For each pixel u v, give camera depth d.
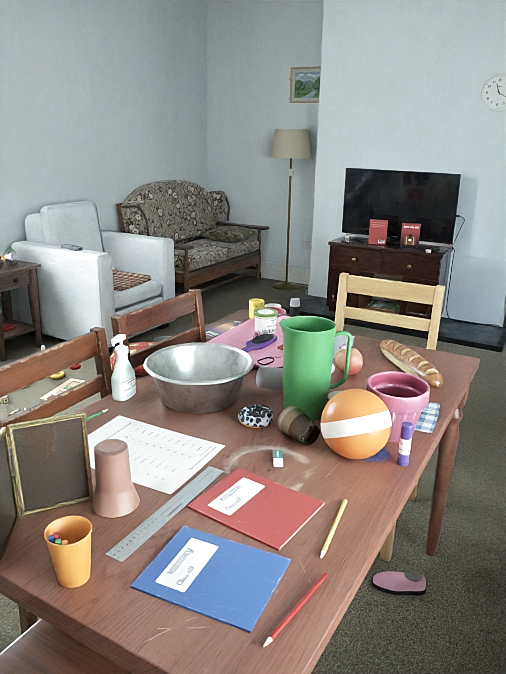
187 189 5.421
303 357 1.316
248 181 5.728
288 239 5.448
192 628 0.786
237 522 1.005
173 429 1.327
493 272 4.337
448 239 4.313
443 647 1.640
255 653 0.749
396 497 1.090
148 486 1.107
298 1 4.963
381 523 1.015
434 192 4.266
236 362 1.540
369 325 4.438
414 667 1.575
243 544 0.950
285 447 1.261
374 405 1.166
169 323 4.461
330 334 1.314
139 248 4.184
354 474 1.163
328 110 4.617
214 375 1.580
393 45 4.224
